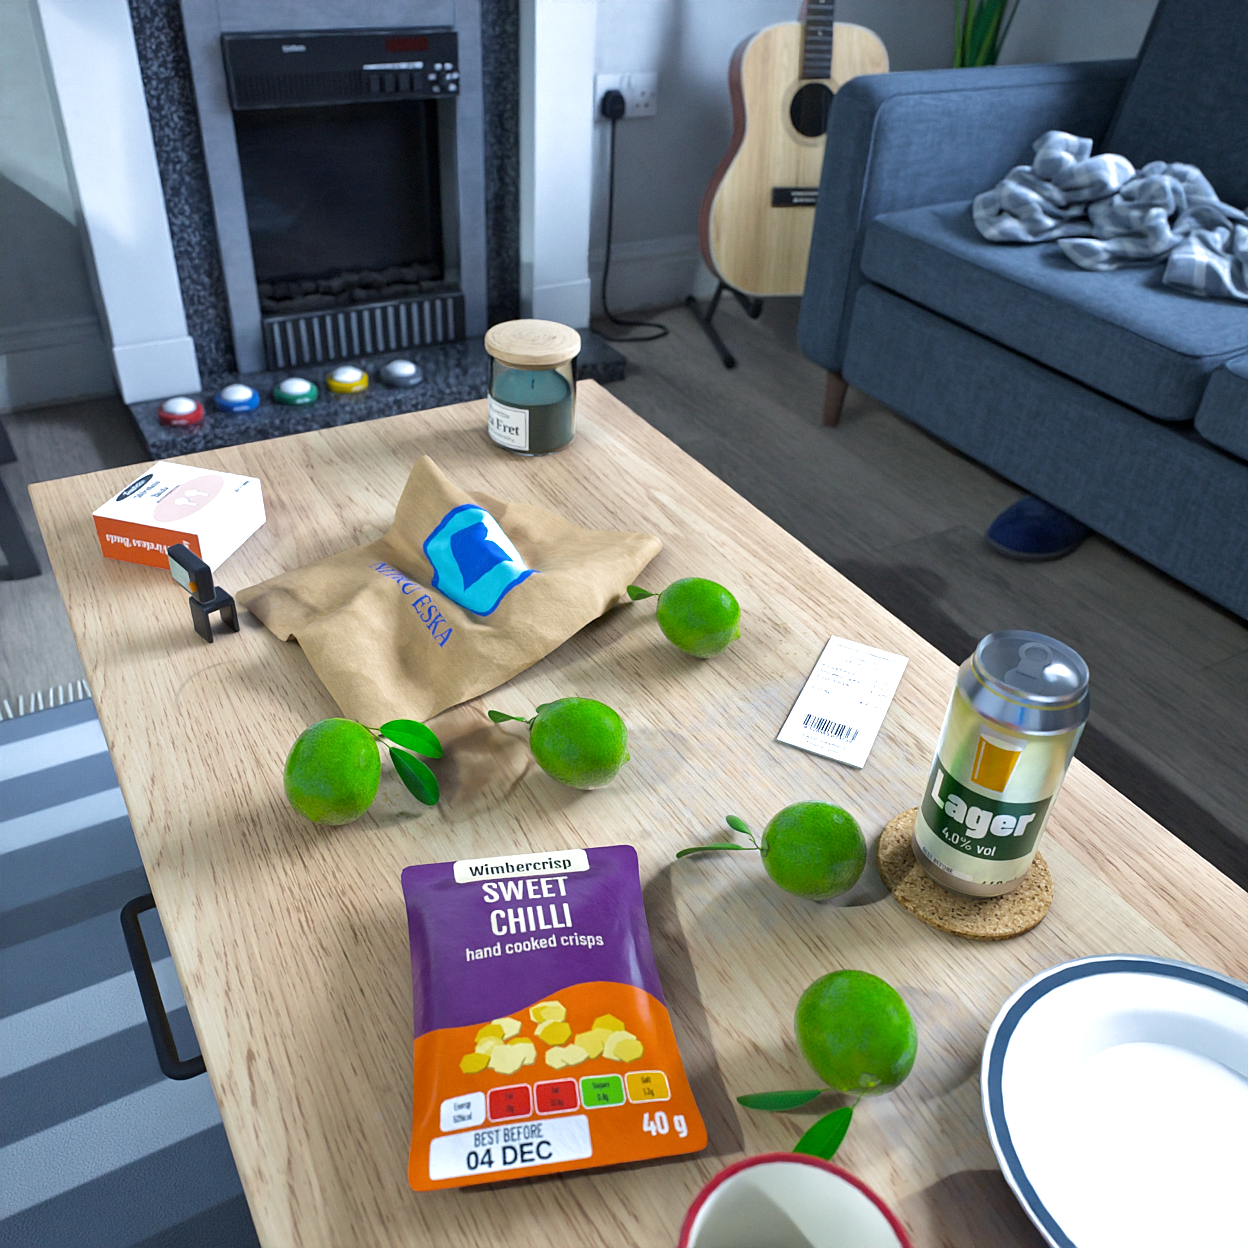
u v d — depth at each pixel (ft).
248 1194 1.585
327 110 6.453
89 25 5.321
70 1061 3.220
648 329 8.072
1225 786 4.441
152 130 5.861
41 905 3.660
